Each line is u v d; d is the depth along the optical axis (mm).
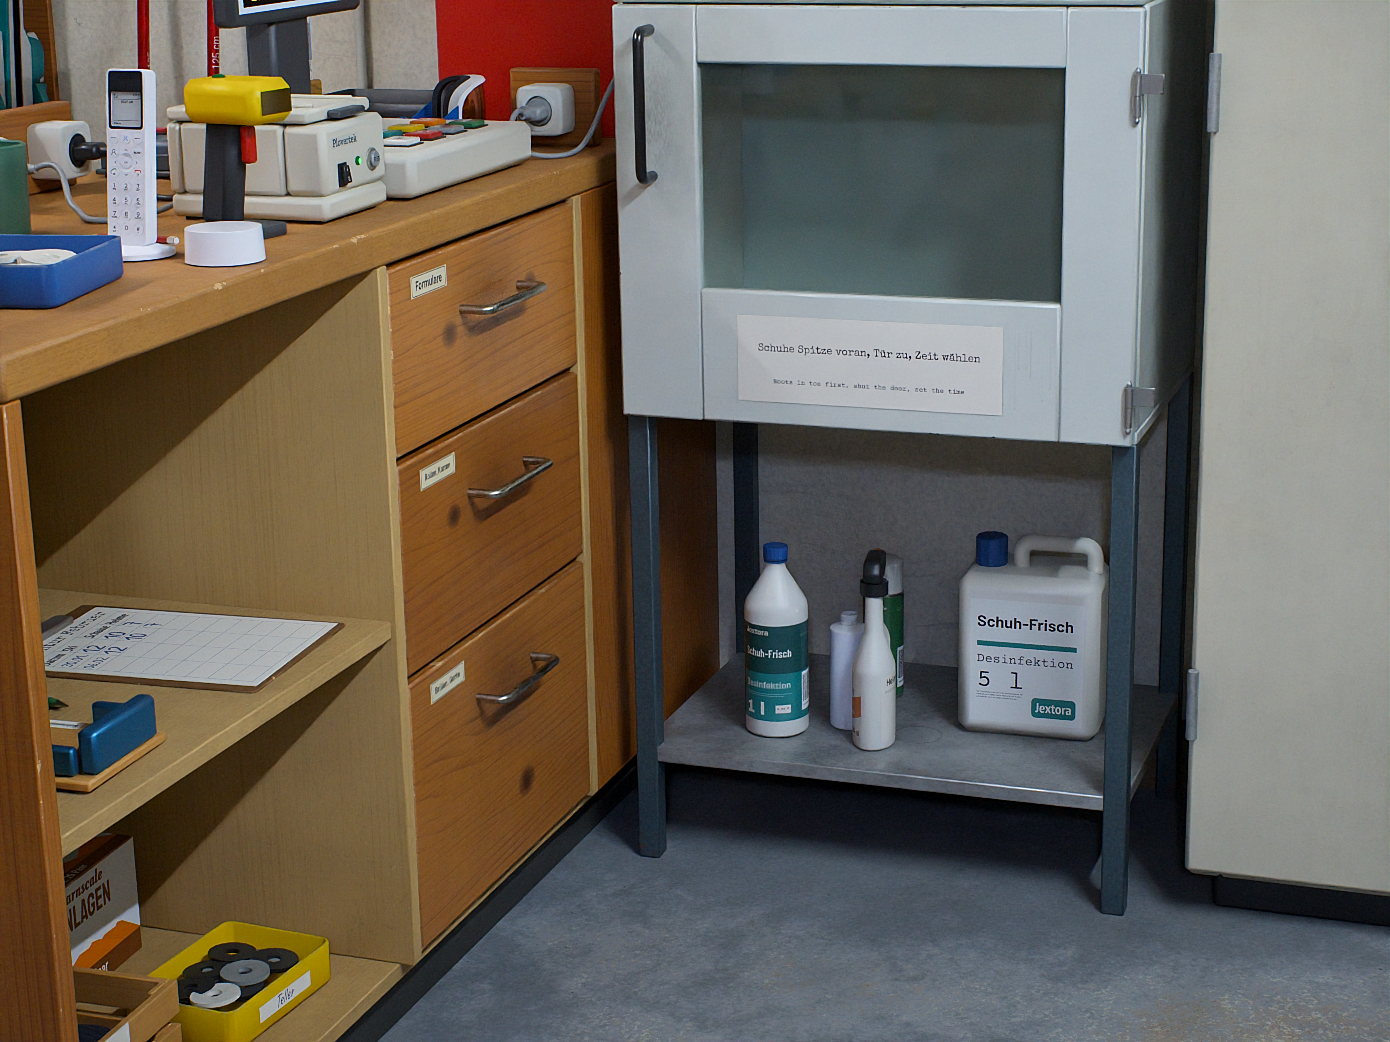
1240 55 2882
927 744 3358
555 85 3245
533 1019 2950
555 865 3383
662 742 3381
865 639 3319
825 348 3110
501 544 2990
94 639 2679
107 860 2812
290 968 2728
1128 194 2937
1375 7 2819
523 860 3172
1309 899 3178
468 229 2831
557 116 3235
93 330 2134
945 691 3562
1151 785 3619
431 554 2808
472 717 2946
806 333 3114
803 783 3664
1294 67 2865
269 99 2529
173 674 2563
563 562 3179
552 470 3123
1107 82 2912
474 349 2877
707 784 3666
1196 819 3137
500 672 3015
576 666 3246
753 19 3034
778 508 3704
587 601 3264
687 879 3336
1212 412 2999
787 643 3353
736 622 3736
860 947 3125
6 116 2862
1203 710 3098
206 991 2695
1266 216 2919
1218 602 3056
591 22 3340
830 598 3713
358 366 2669
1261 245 2929
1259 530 3016
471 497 2890
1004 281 3479
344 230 2623
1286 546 3010
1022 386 3039
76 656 2625
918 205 3492
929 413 3087
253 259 2424
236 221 2470
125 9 3855
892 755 3321
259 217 2682
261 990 2677
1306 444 2971
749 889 3301
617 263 3278
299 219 2668
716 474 3718
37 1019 2175
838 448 3648
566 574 3193
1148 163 2969
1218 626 3064
